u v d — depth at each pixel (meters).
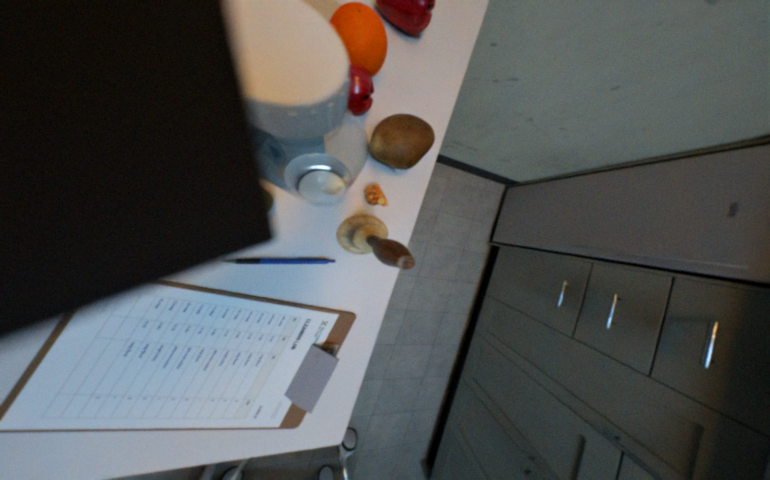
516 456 0.758
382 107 0.257
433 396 1.181
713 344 0.463
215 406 0.212
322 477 0.948
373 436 1.075
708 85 0.411
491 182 1.242
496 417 0.868
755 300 0.452
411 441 1.149
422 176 0.278
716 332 0.464
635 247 0.644
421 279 1.122
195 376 0.205
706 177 0.562
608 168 0.793
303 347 0.236
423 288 1.128
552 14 0.345
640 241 0.638
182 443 0.208
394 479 1.126
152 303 0.192
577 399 0.659
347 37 0.181
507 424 0.821
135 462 0.197
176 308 0.198
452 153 0.972
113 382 0.186
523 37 0.390
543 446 0.702
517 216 1.096
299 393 0.225
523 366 0.837
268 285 0.226
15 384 0.168
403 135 0.192
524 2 0.336
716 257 0.507
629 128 0.575
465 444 0.954
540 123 0.629
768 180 0.478
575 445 0.634
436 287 1.154
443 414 1.194
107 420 0.186
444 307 1.177
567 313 0.760
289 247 0.231
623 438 0.552
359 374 0.263
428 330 1.151
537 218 0.985
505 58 0.440
